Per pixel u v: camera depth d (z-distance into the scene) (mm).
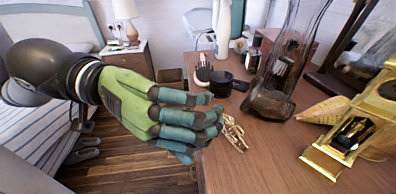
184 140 159
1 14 1412
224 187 216
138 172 1116
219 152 259
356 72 316
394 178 214
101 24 1612
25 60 166
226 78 356
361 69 308
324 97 359
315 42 426
